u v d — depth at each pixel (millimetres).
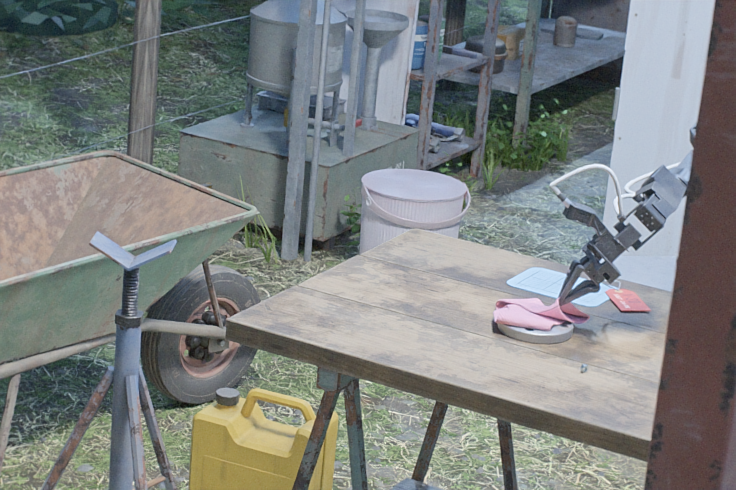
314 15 5682
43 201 4584
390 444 4640
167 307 4604
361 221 5656
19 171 4547
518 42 7635
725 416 1604
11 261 4502
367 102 6308
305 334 3085
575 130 7793
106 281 4118
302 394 4892
